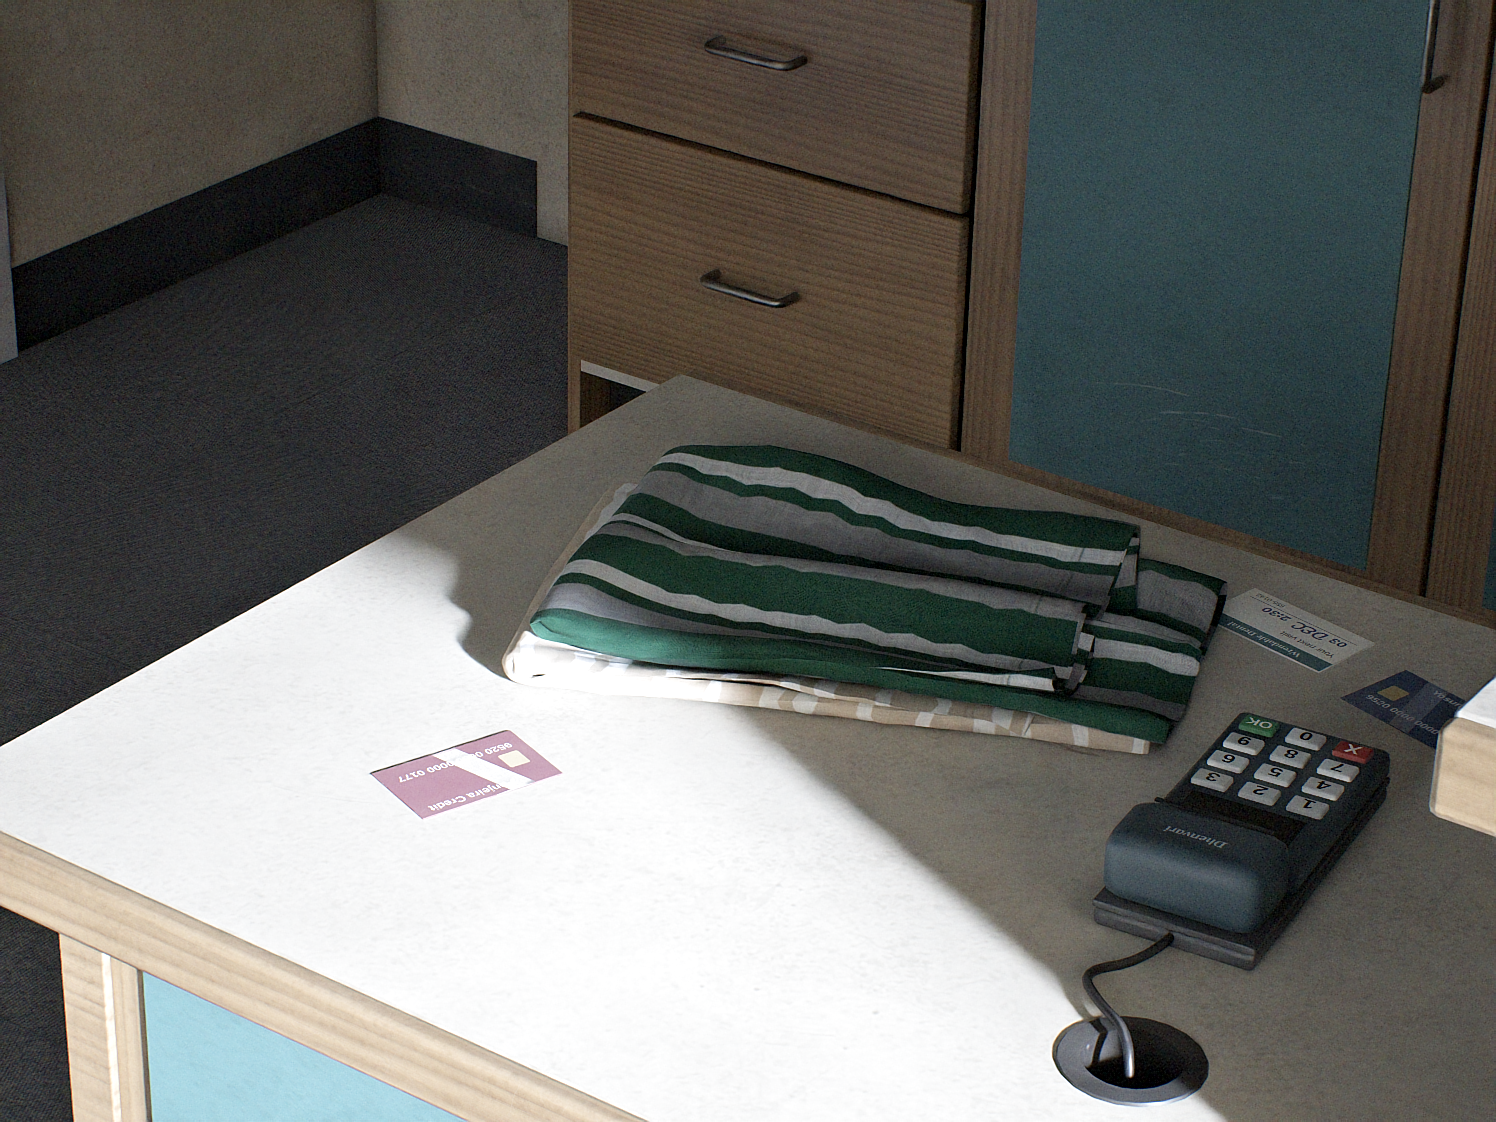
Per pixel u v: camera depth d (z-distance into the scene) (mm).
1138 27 3303
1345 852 1815
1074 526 2073
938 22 3434
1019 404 3545
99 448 3910
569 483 2176
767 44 3565
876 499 2087
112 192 4200
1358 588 2077
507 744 1890
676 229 3724
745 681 1933
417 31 4481
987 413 3575
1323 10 3185
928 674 1908
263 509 3786
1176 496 3475
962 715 1892
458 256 4427
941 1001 1686
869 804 1846
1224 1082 1633
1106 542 2060
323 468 3879
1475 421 3251
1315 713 1943
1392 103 3179
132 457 3892
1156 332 3418
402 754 1880
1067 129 3391
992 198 3474
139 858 1782
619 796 1847
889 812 1839
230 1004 1723
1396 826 1839
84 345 4157
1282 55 3226
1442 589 3338
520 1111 1626
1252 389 3378
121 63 4150
